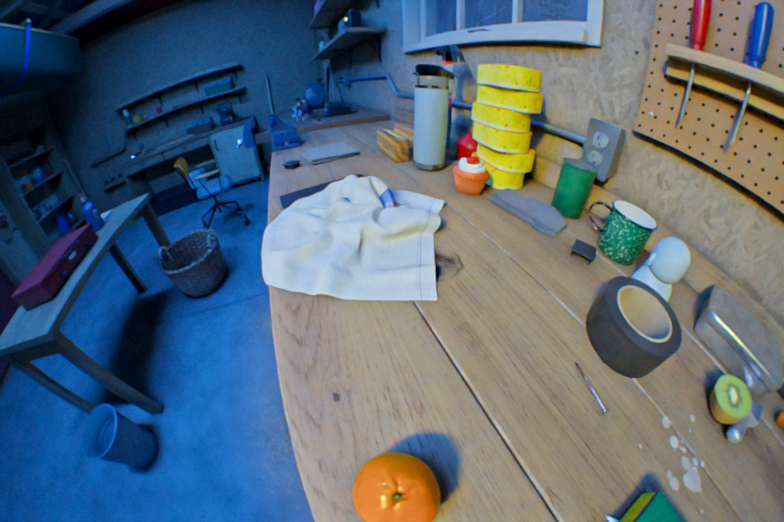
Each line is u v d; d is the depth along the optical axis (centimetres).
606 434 13.3
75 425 53.7
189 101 232.0
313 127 118.0
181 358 106.3
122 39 134.0
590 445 13.0
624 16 20.3
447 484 13.2
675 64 15.6
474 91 67.1
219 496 56.2
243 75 246.4
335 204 39.1
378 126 108.1
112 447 41.5
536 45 41.0
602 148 34.2
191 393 91.3
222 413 86.3
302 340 24.1
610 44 25.9
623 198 36.6
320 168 64.1
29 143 91.4
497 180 49.9
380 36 107.2
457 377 20.4
